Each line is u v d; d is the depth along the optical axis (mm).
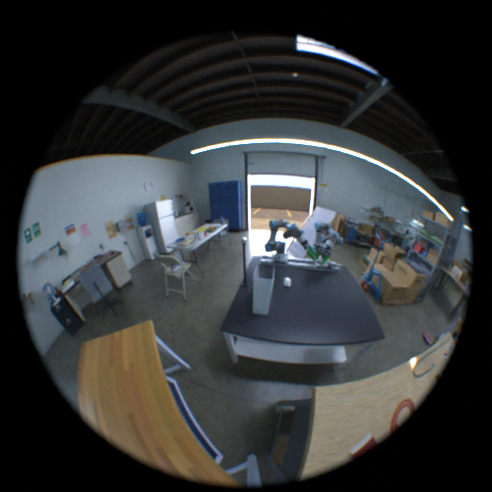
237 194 4230
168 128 3104
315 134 2722
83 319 885
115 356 339
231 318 750
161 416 176
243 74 901
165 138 3676
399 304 1201
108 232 1872
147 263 2901
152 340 507
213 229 2695
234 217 4678
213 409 599
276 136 2963
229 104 2167
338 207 3799
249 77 1072
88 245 1388
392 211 2900
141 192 2582
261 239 4195
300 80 912
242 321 730
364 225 3284
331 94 963
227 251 3420
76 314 842
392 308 1228
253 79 1072
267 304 710
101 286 1275
